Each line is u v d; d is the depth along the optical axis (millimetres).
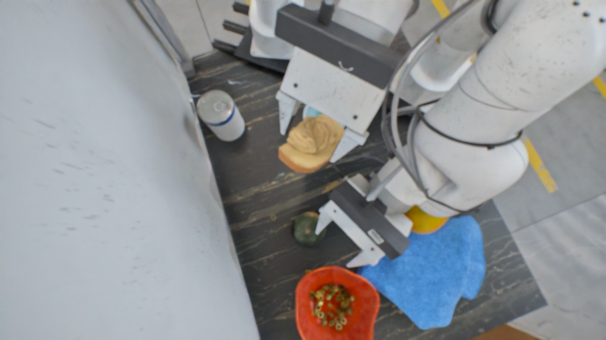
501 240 588
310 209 604
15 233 155
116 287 222
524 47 196
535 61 193
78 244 196
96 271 206
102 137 280
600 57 182
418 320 519
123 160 304
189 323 307
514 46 201
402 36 715
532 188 1360
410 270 540
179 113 556
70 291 180
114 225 240
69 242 189
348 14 287
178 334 278
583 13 178
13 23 204
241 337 444
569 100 1479
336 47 238
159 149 399
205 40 1573
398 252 341
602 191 1356
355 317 535
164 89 509
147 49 517
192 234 404
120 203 257
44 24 243
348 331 523
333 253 581
